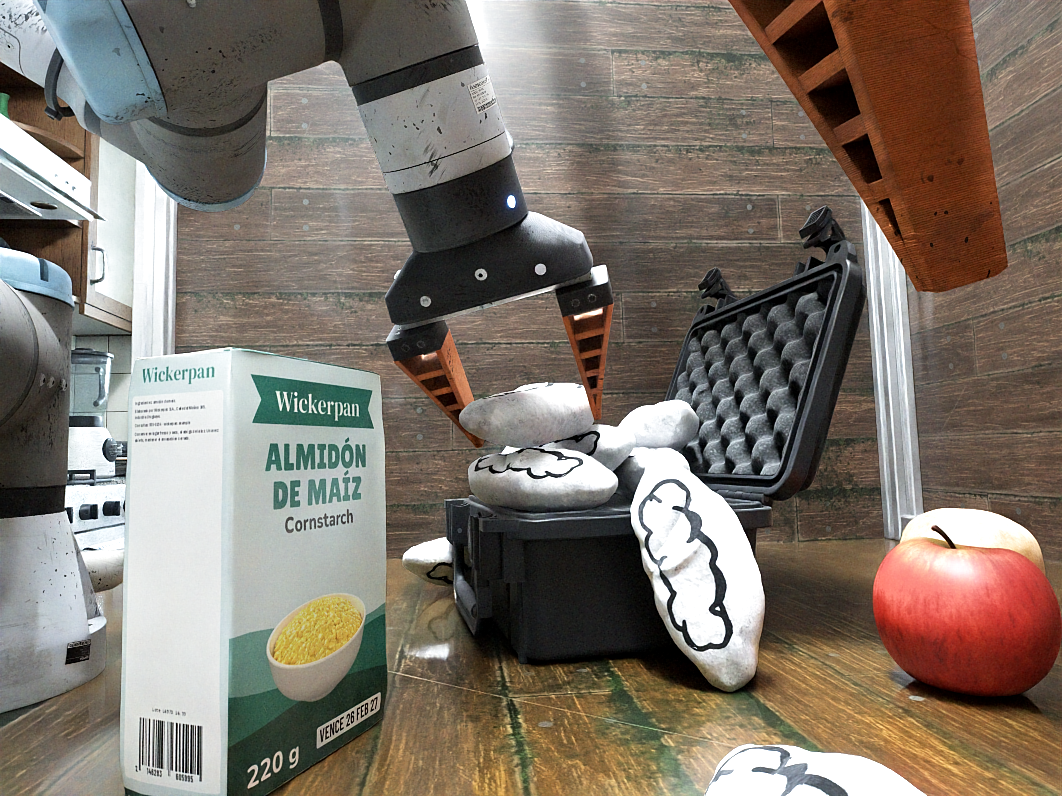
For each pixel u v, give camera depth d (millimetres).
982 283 666
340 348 735
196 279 726
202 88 269
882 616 300
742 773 161
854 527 776
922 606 282
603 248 775
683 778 219
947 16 120
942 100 120
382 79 298
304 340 732
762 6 136
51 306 343
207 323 723
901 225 121
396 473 729
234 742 205
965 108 121
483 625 373
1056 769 218
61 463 349
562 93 787
